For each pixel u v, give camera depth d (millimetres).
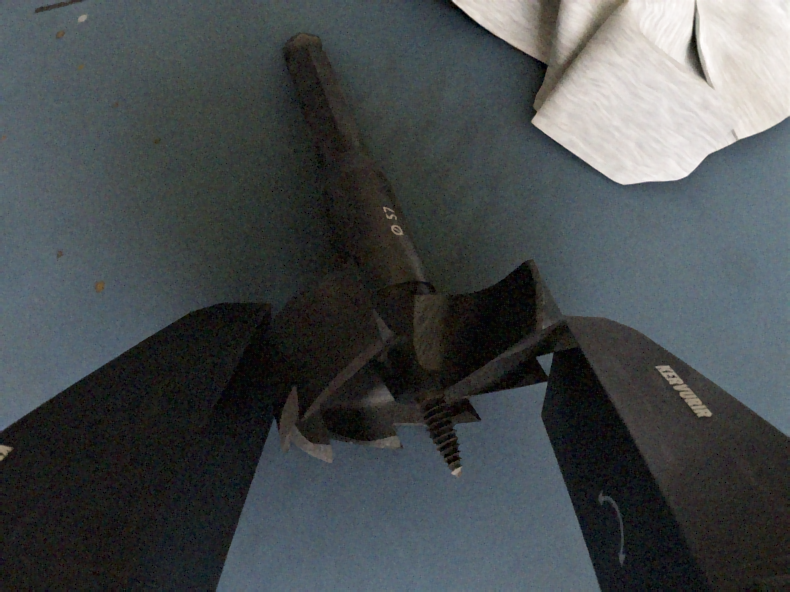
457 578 117
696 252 142
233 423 80
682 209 146
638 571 59
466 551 119
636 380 81
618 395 77
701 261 141
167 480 57
